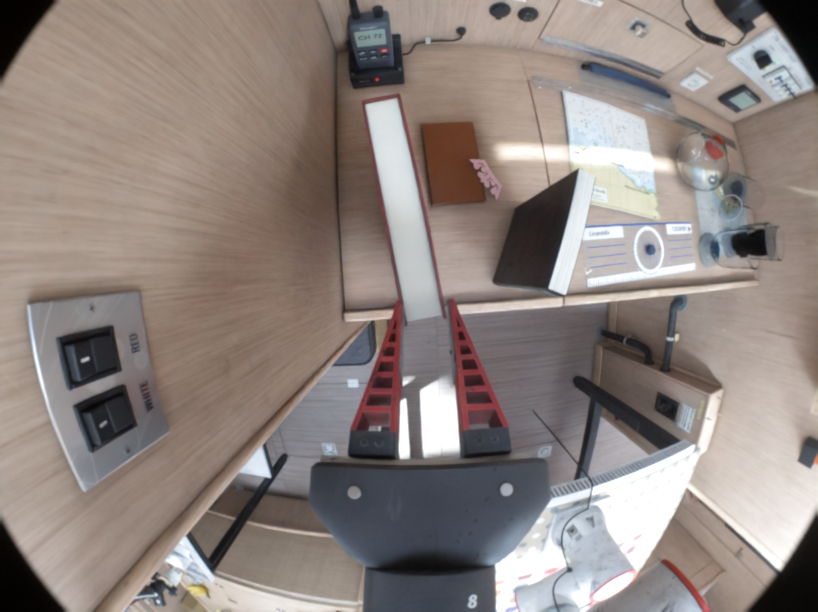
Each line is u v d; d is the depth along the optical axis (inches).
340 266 17.08
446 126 15.70
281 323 8.76
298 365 9.79
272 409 7.46
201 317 4.93
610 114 15.23
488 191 16.45
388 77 14.92
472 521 3.50
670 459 19.37
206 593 26.53
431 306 7.80
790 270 10.92
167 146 3.63
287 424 53.37
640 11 7.76
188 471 3.70
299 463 54.27
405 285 7.77
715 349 23.07
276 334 8.34
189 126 4.12
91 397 2.07
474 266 16.90
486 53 15.39
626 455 52.81
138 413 2.87
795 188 8.28
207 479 4.13
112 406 2.33
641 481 19.50
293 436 53.61
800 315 9.64
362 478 4.13
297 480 54.80
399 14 12.29
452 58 15.53
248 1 4.67
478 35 14.24
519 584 21.04
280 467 50.00
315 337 11.89
